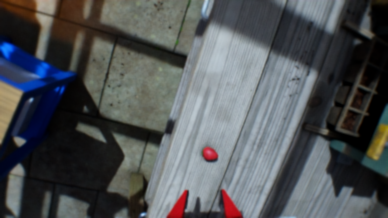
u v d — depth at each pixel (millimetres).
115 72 1170
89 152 1244
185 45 1208
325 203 516
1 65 834
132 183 1205
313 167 480
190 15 1175
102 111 1205
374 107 430
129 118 1243
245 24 375
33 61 953
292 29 394
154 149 1316
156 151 1322
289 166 465
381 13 423
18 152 869
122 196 1346
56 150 1204
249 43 384
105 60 1146
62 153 1214
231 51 382
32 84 667
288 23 389
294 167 468
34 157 1188
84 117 1193
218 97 397
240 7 367
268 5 375
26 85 635
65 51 1097
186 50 1215
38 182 1225
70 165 1239
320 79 430
